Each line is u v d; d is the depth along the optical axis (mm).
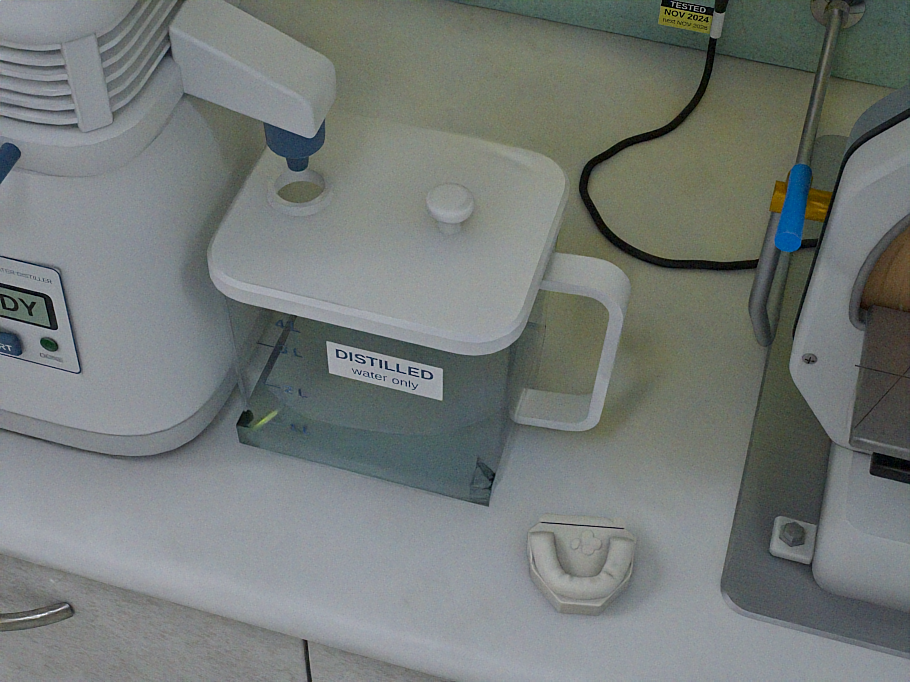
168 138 800
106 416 905
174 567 897
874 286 790
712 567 903
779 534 907
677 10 1160
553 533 901
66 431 926
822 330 809
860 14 1159
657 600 887
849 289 781
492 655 861
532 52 1231
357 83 1200
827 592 889
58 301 833
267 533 913
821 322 805
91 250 805
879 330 782
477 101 1188
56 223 791
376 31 1246
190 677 1030
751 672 856
